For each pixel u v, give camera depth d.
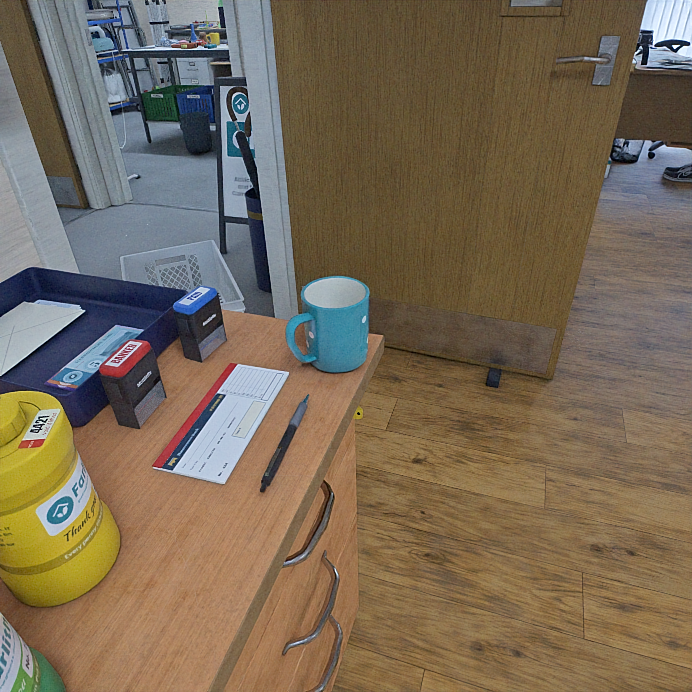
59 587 0.389
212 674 0.359
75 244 2.962
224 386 0.617
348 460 0.800
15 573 0.377
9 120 0.787
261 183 1.875
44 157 3.290
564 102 1.347
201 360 0.663
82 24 2.934
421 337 1.927
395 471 1.509
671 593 1.179
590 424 1.644
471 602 1.180
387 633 1.129
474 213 1.599
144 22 6.630
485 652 1.089
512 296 1.703
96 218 3.299
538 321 1.717
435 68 1.418
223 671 0.368
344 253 1.854
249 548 0.442
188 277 2.358
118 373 0.522
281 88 1.609
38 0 2.771
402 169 1.608
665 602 1.162
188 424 0.564
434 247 1.712
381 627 1.140
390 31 1.408
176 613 0.396
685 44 4.014
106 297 0.784
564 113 1.361
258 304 2.331
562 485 1.448
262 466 0.518
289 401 0.598
